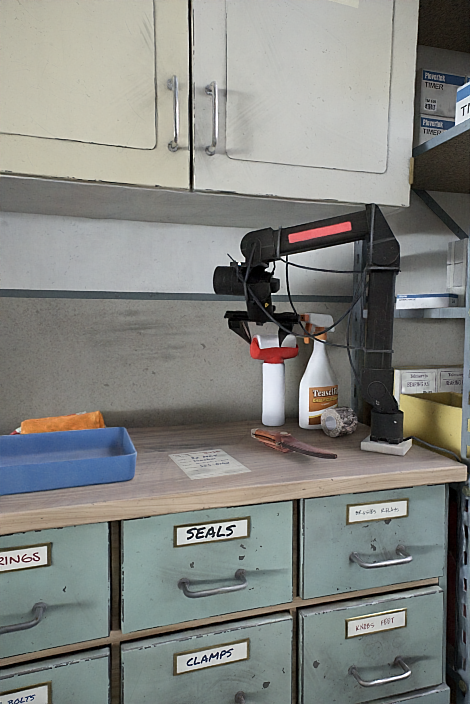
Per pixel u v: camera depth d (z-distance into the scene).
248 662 0.768
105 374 1.109
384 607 0.836
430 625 0.866
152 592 0.715
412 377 1.207
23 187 0.832
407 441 0.942
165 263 1.131
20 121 0.753
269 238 0.963
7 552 0.651
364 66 0.914
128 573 0.702
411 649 0.858
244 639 0.762
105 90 0.785
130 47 0.792
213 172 0.847
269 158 0.873
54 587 0.674
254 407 1.221
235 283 0.988
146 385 1.138
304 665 0.798
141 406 1.138
